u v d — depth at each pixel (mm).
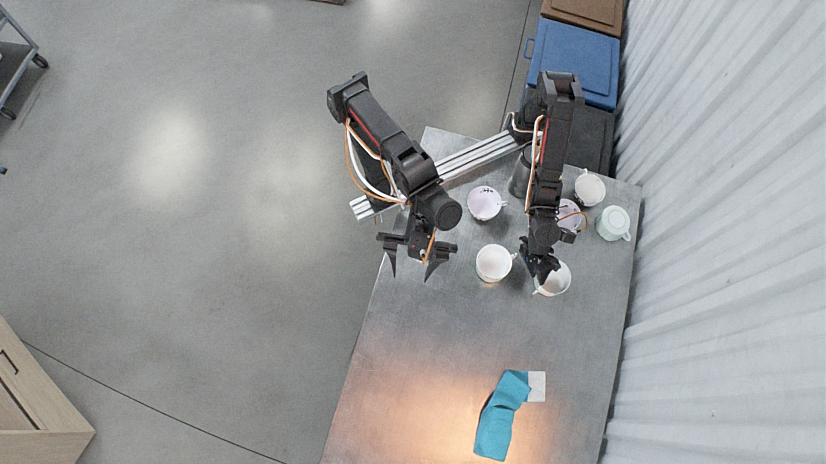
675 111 1299
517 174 1266
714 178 982
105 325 2124
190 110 2530
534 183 1122
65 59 2701
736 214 845
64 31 2793
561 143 1022
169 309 2157
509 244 1321
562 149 1030
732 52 972
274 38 2695
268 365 2078
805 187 646
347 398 1184
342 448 1142
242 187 2368
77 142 2476
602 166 1714
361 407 1177
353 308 2167
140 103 2556
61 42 2757
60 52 2725
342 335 2126
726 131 962
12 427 1547
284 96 2550
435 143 1425
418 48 2659
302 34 2702
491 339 1234
